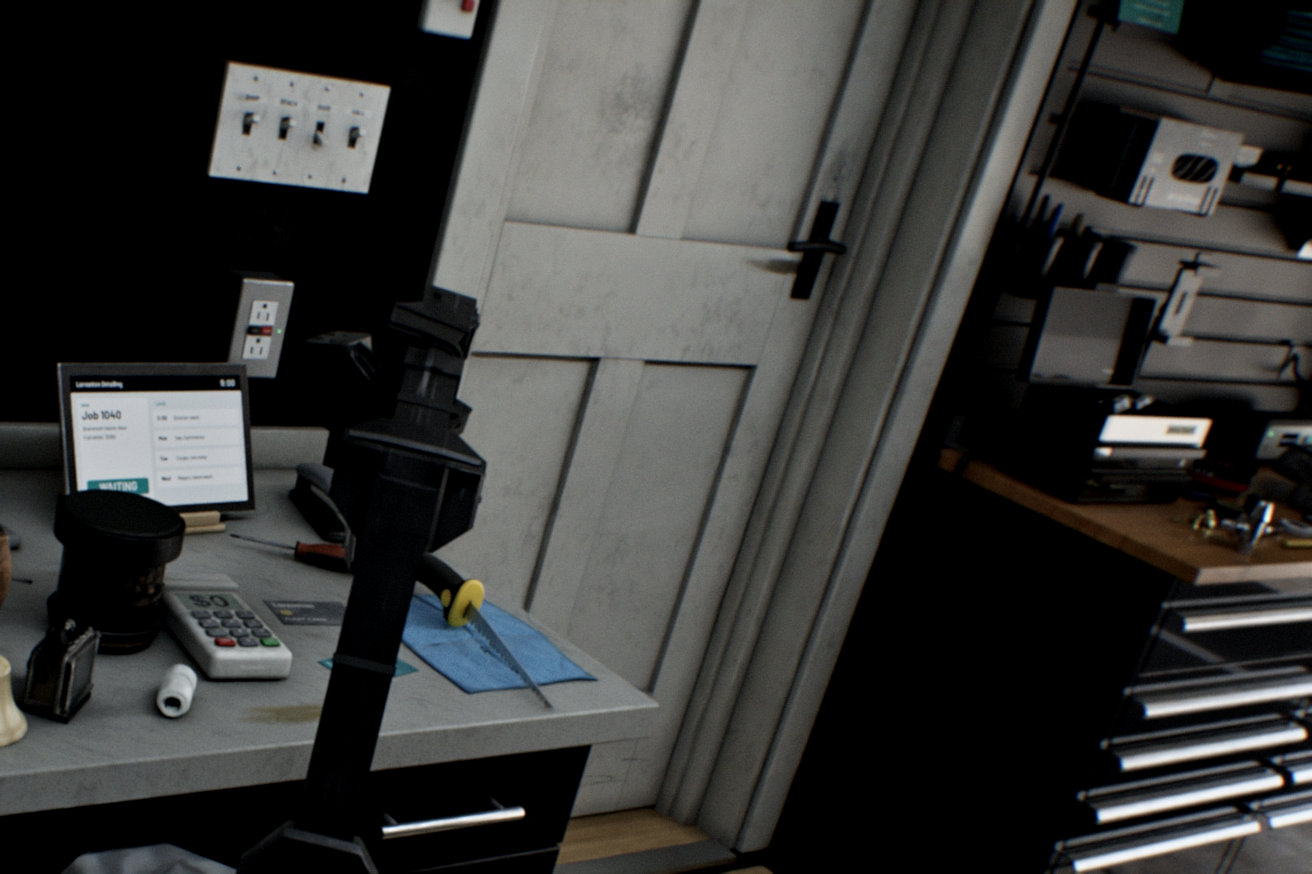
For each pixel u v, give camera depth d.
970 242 2.584
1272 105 2.838
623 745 2.957
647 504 2.735
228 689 1.505
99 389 1.760
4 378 1.863
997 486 2.644
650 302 2.522
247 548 1.828
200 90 1.833
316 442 2.106
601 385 2.545
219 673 1.506
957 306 2.636
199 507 1.844
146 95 1.803
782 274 2.642
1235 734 2.745
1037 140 2.561
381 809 1.603
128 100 1.795
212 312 1.964
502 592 2.651
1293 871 3.165
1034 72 2.489
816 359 2.728
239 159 1.853
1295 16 2.562
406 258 2.074
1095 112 2.605
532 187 2.329
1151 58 2.618
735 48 2.390
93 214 1.832
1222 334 3.070
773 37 2.436
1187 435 2.652
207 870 1.438
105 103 1.783
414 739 1.512
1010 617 2.655
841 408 2.742
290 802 1.548
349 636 1.122
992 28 2.484
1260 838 3.017
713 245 2.537
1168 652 2.532
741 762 2.959
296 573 1.792
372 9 1.898
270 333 1.958
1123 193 2.618
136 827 1.716
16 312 1.835
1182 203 2.686
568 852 2.866
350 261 2.033
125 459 1.782
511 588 2.657
